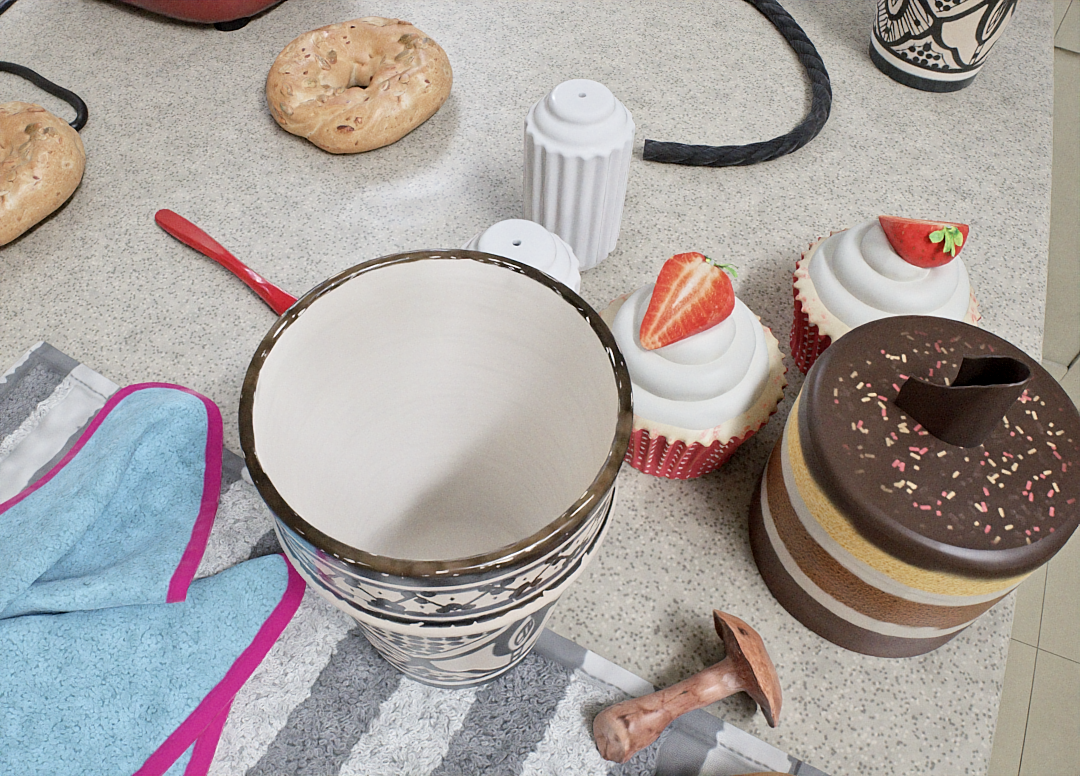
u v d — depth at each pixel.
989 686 0.262
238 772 0.257
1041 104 0.440
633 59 0.476
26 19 0.541
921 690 0.263
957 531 0.219
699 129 0.437
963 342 0.256
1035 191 0.399
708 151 0.412
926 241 0.284
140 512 0.313
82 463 0.316
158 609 0.278
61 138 0.410
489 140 0.439
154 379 0.357
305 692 0.272
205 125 0.459
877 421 0.241
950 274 0.295
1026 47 0.473
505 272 0.216
